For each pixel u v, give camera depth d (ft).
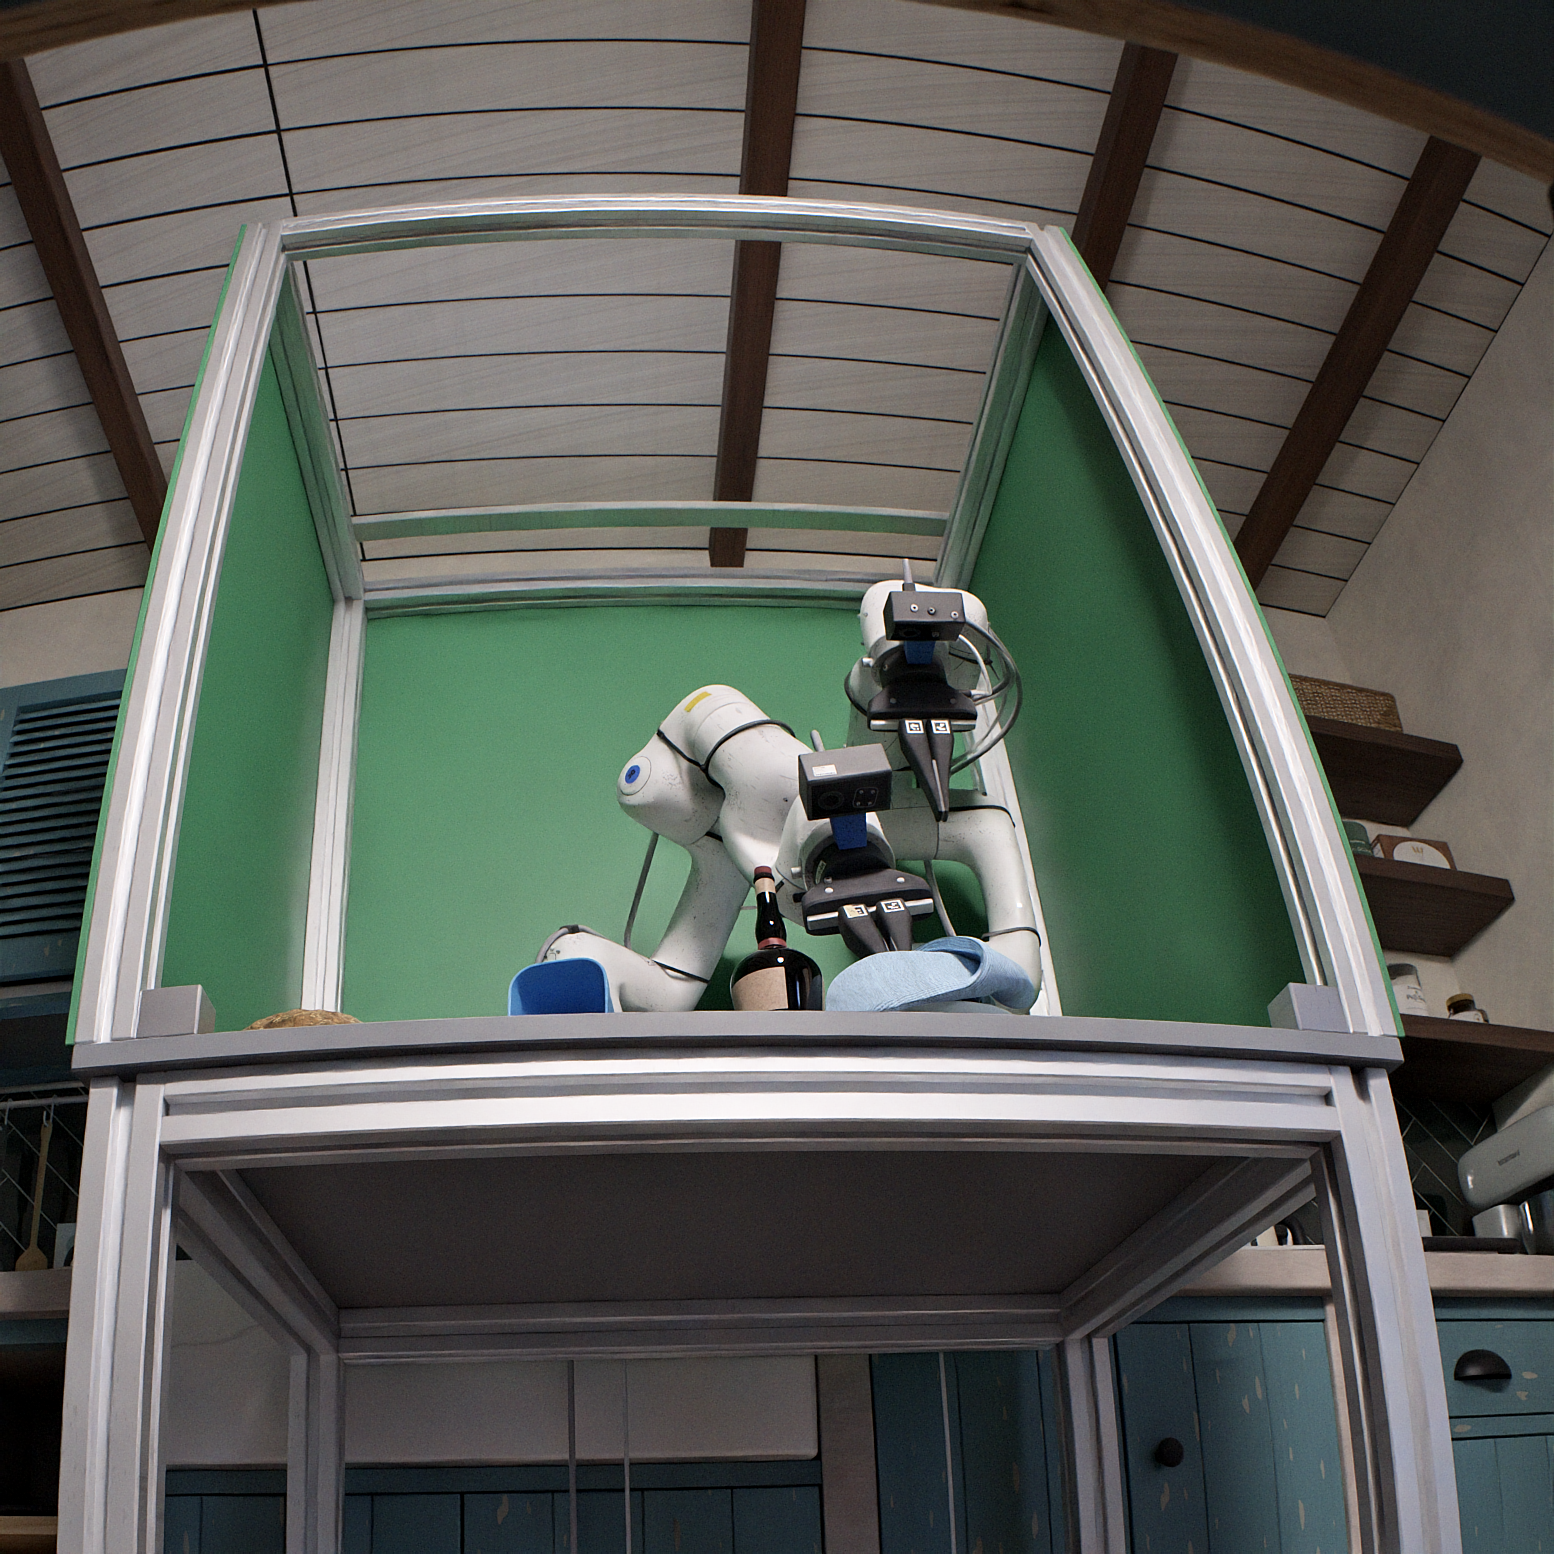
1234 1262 4.566
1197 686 3.010
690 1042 2.422
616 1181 3.163
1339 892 2.427
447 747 4.963
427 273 5.552
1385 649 6.999
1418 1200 6.650
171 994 2.493
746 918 4.720
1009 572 4.311
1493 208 3.798
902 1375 4.644
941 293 5.507
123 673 6.550
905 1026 2.388
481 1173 3.100
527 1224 3.477
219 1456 4.544
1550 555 5.022
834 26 3.826
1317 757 2.497
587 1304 4.237
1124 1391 4.595
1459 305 4.581
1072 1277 3.977
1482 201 3.785
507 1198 3.275
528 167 4.838
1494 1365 4.453
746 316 5.650
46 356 5.848
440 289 5.672
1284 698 2.537
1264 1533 4.456
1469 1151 6.227
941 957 2.540
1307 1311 4.625
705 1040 2.413
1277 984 2.855
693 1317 4.219
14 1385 6.040
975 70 3.963
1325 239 4.468
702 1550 4.545
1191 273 4.992
